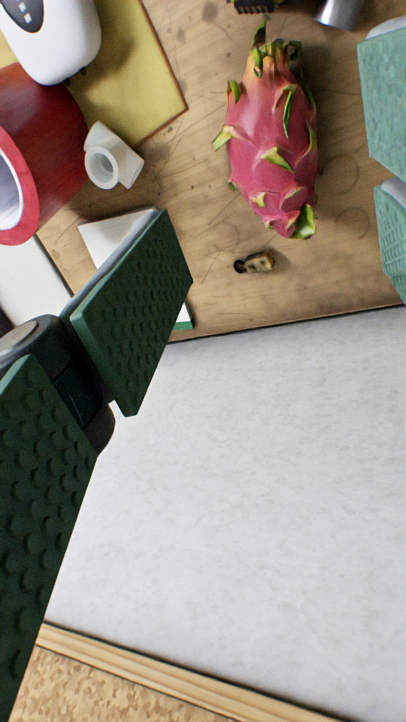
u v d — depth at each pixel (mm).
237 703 224
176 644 276
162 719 238
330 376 384
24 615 53
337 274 392
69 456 72
